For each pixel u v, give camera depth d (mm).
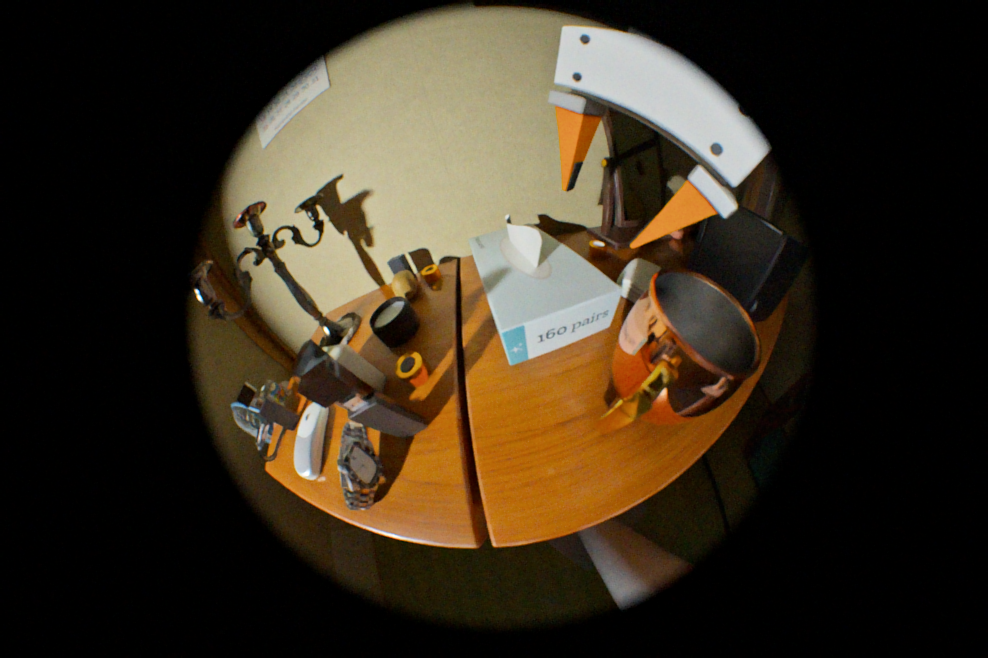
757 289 69
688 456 63
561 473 91
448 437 123
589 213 346
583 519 62
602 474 82
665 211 71
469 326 209
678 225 69
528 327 131
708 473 266
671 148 204
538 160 254
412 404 148
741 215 68
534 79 130
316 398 57
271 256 112
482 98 155
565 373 147
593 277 151
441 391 155
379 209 256
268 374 290
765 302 70
